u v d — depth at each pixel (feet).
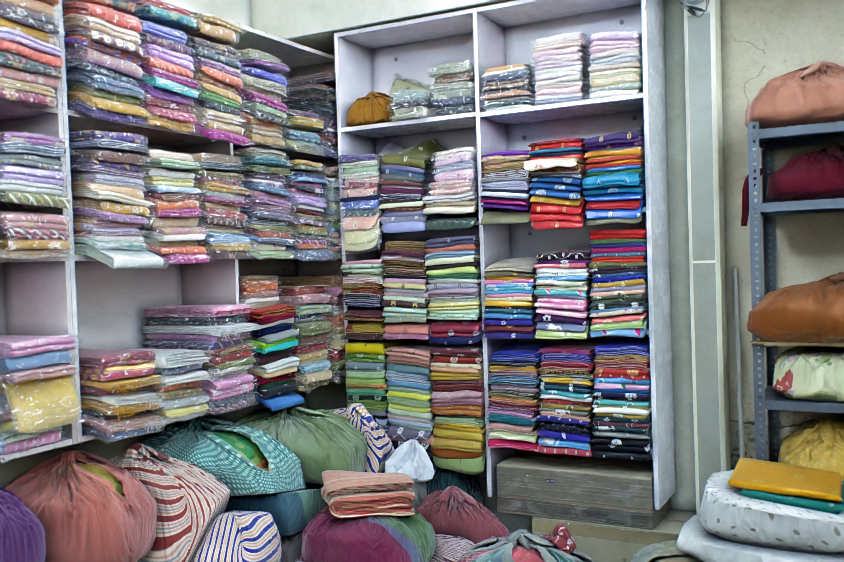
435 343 12.299
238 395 11.305
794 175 10.095
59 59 9.079
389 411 12.707
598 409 11.241
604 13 12.146
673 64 11.758
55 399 9.020
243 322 11.562
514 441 11.820
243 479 10.588
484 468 13.258
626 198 10.896
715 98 11.119
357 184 12.829
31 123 9.499
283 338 12.052
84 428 9.588
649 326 11.028
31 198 8.717
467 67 12.003
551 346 11.880
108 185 9.562
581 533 11.442
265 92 12.010
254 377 11.519
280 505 10.768
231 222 11.206
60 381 9.153
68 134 9.409
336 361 13.331
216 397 10.959
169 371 10.307
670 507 11.901
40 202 8.808
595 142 11.038
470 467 12.117
